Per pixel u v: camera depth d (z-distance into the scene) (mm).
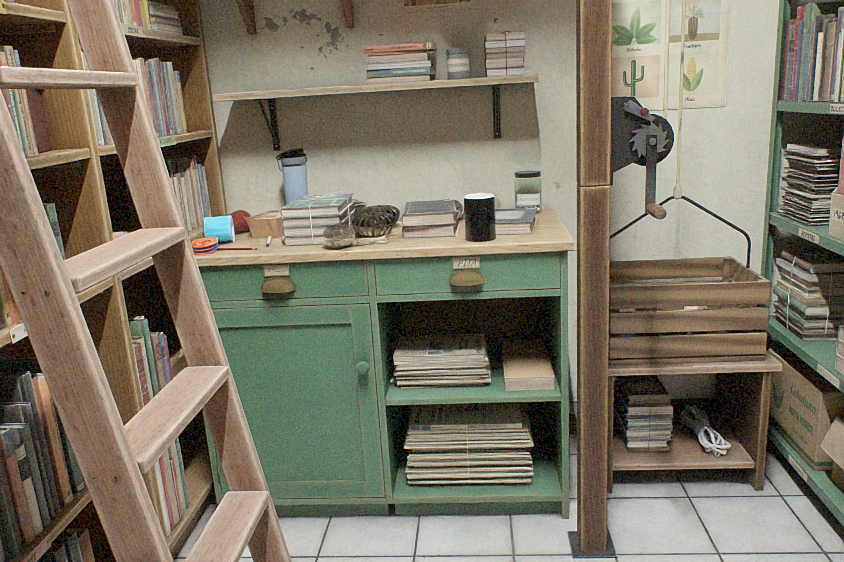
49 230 915
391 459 2185
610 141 1691
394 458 2257
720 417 2535
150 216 1289
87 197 1686
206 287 2030
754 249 2444
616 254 2481
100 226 1703
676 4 2251
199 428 2696
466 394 2097
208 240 2067
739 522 2085
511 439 2166
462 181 2450
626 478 2352
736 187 2393
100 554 1957
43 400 1478
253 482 1422
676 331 2135
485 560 1985
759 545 1978
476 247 1931
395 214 2227
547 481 2210
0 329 1354
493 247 1927
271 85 2407
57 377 953
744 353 2139
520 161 2418
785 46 2193
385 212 2140
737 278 2311
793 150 2184
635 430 2292
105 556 1953
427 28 2324
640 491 2273
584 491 1942
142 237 1205
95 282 981
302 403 2117
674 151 2375
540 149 2403
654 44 2287
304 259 1972
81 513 1925
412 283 1986
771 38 2262
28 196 889
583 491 1942
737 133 2346
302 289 2012
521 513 2192
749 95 2312
